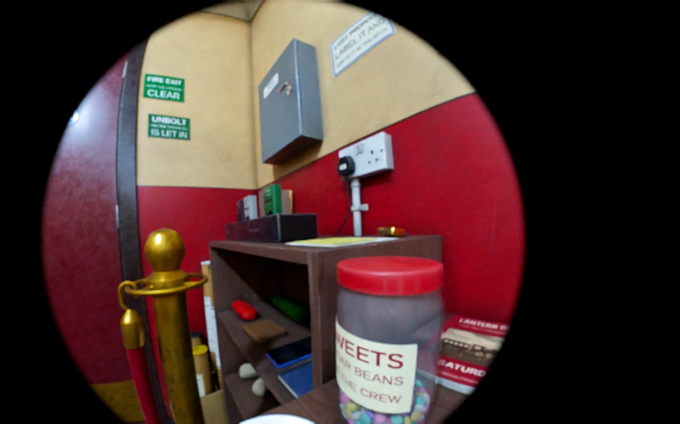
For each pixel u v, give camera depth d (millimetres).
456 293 383
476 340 265
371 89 513
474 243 352
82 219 793
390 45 441
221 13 1041
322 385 238
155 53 900
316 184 742
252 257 884
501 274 311
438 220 409
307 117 657
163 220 962
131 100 857
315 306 248
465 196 360
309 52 662
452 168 375
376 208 539
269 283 925
